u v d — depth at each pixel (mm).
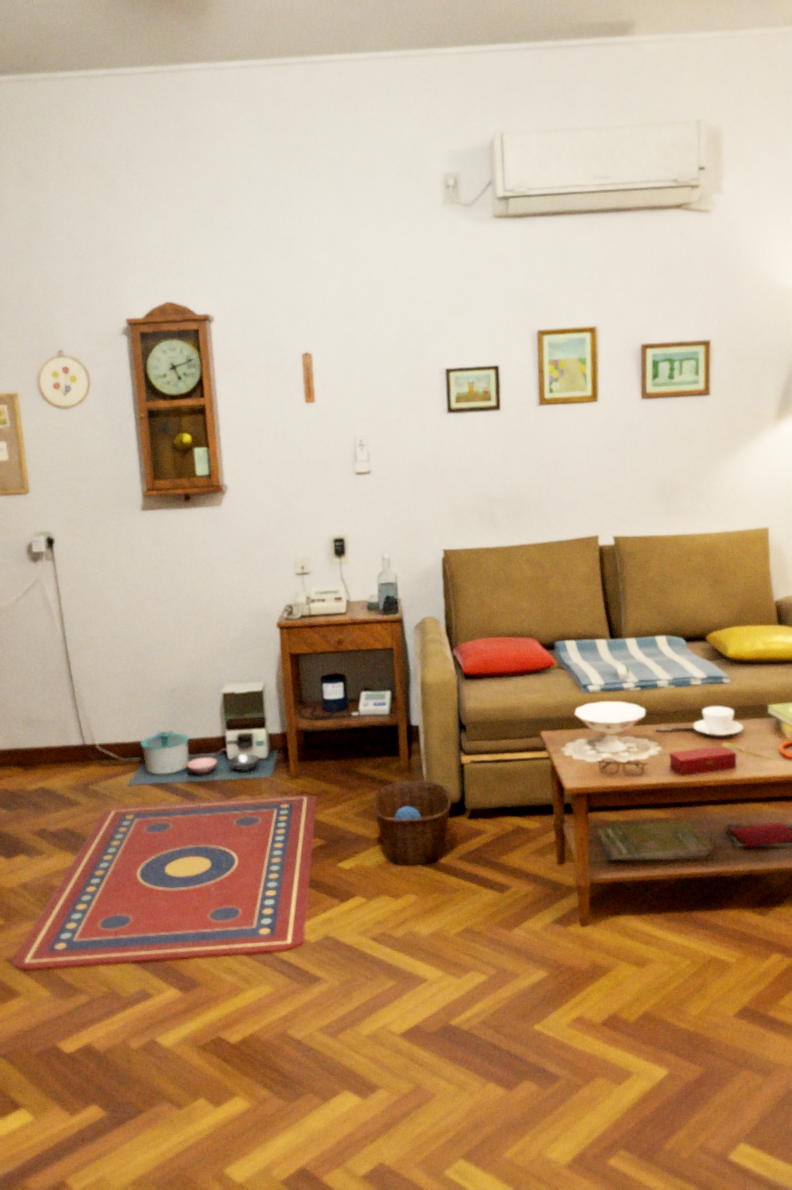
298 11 3743
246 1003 2708
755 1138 2115
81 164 4307
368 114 4279
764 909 3028
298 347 4430
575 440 4496
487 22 3968
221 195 4329
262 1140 2196
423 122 4284
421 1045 2487
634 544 4355
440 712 3708
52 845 3795
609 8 3899
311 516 4547
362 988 2745
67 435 4487
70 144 4295
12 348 4427
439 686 3694
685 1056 2387
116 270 4376
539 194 4162
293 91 4263
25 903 3349
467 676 4057
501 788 3745
